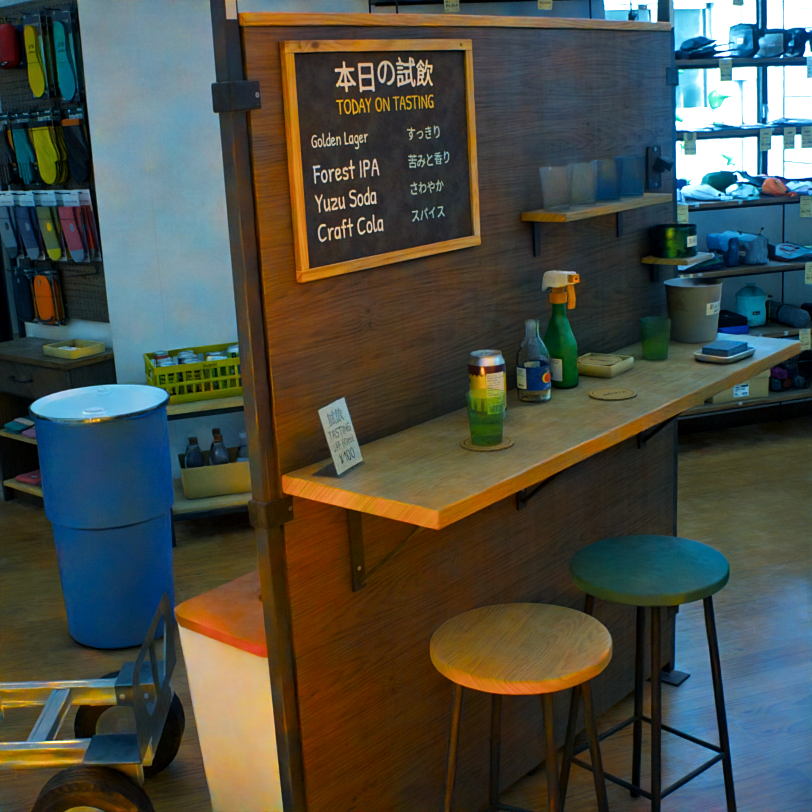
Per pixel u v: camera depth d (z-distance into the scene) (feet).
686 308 8.648
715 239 15.771
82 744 7.837
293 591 6.414
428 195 6.804
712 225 16.463
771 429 17.054
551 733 6.143
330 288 6.337
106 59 13.753
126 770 7.788
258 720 6.951
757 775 8.554
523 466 6.114
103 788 7.520
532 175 7.594
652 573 7.171
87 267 14.710
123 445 10.756
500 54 7.190
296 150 5.960
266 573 6.318
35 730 8.061
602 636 6.393
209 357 14.182
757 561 12.428
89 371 14.389
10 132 14.839
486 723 7.992
